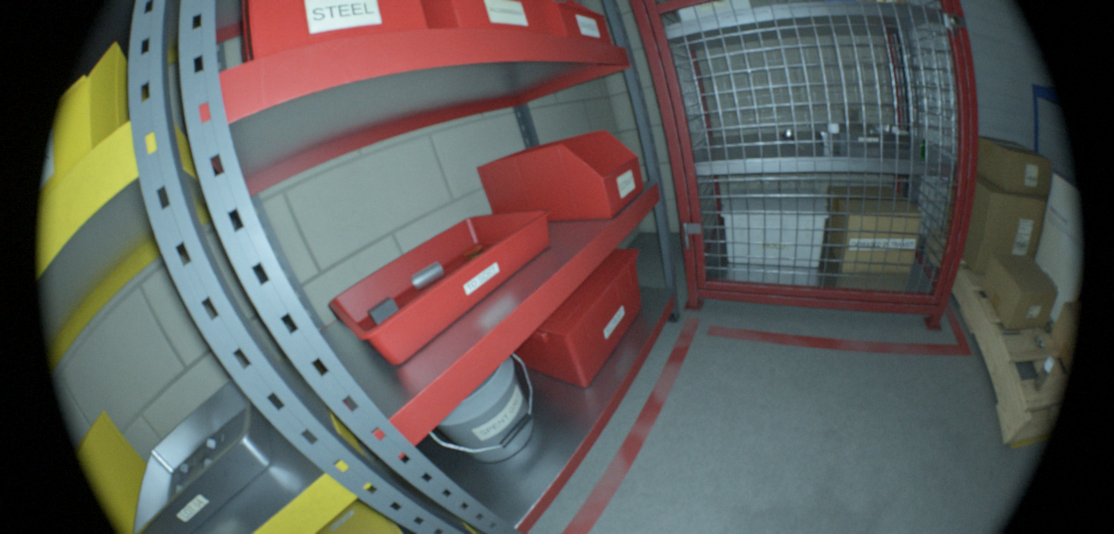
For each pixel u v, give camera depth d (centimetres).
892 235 59.1
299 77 17.7
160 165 8.6
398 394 30.2
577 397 69.1
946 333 40.2
